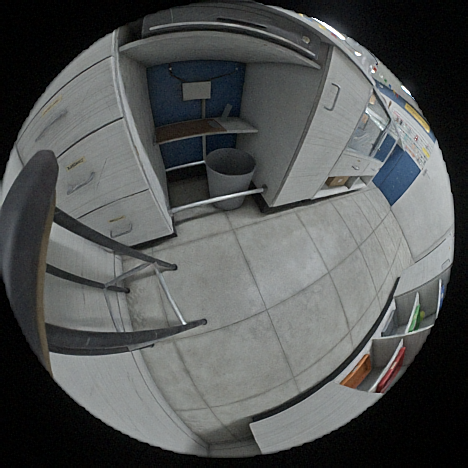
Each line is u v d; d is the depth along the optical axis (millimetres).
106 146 198
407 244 848
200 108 580
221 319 544
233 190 677
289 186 596
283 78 282
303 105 294
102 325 294
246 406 285
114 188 298
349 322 503
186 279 623
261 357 452
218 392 341
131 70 130
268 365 427
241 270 663
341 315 534
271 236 766
